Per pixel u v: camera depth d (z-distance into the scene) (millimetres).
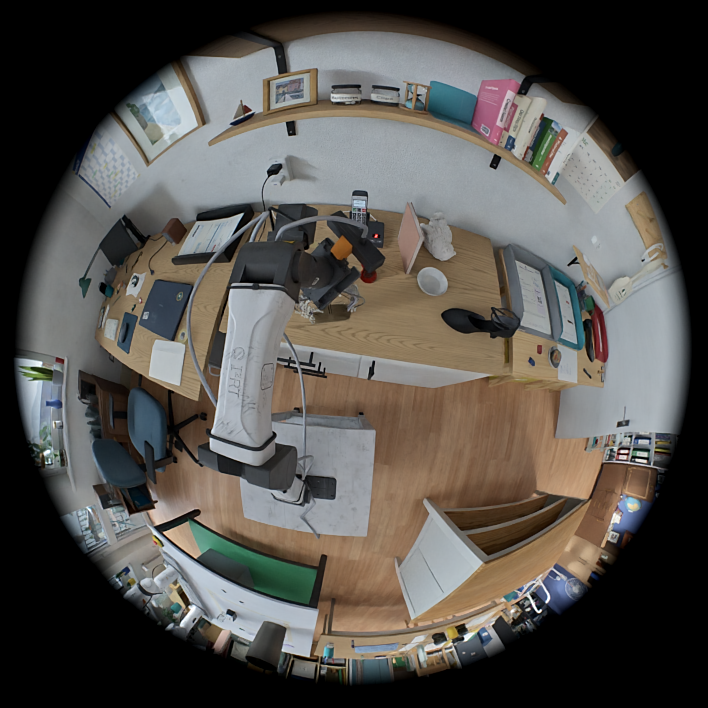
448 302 660
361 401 1315
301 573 808
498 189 490
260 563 810
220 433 192
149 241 800
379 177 607
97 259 463
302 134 432
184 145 277
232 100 147
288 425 601
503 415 1279
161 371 621
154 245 783
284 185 673
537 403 1287
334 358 793
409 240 583
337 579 968
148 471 577
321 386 1334
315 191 705
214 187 628
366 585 940
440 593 320
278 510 536
